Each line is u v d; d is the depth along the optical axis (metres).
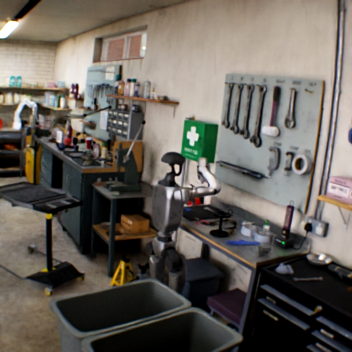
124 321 1.599
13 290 2.905
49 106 6.474
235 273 2.813
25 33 5.733
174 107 3.445
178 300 1.512
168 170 3.571
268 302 1.830
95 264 3.652
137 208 3.974
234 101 2.728
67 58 6.278
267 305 1.798
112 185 3.469
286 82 2.301
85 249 3.841
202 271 2.728
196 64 3.154
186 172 3.327
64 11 3.973
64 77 6.399
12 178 6.479
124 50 4.604
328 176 2.103
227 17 2.787
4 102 6.669
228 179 2.815
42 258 3.601
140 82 3.997
